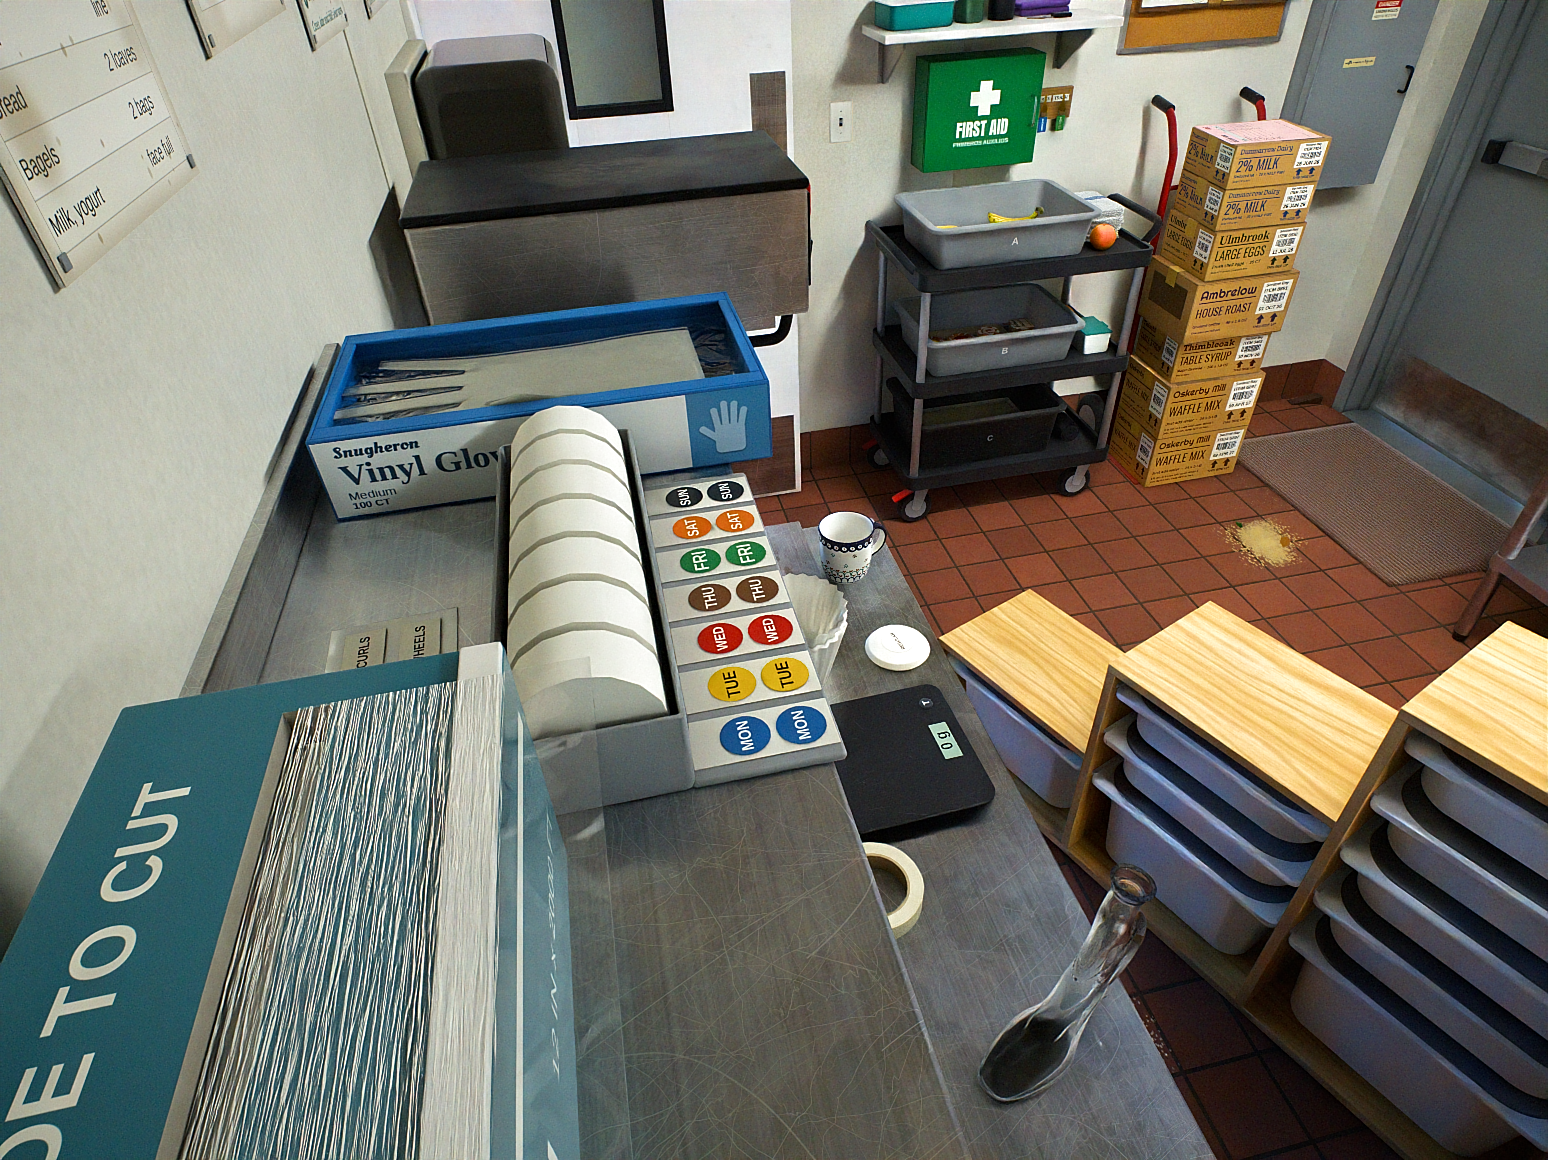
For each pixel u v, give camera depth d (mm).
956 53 2685
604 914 372
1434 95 3045
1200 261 2802
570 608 408
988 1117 854
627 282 1022
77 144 408
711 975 350
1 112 356
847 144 2787
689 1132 307
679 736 396
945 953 982
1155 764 1760
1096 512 3168
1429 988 1403
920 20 2476
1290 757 1527
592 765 395
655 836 401
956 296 3066
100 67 440
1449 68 2978
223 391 530
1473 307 3146
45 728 330
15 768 312
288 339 654
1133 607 2769
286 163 717
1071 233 2656
